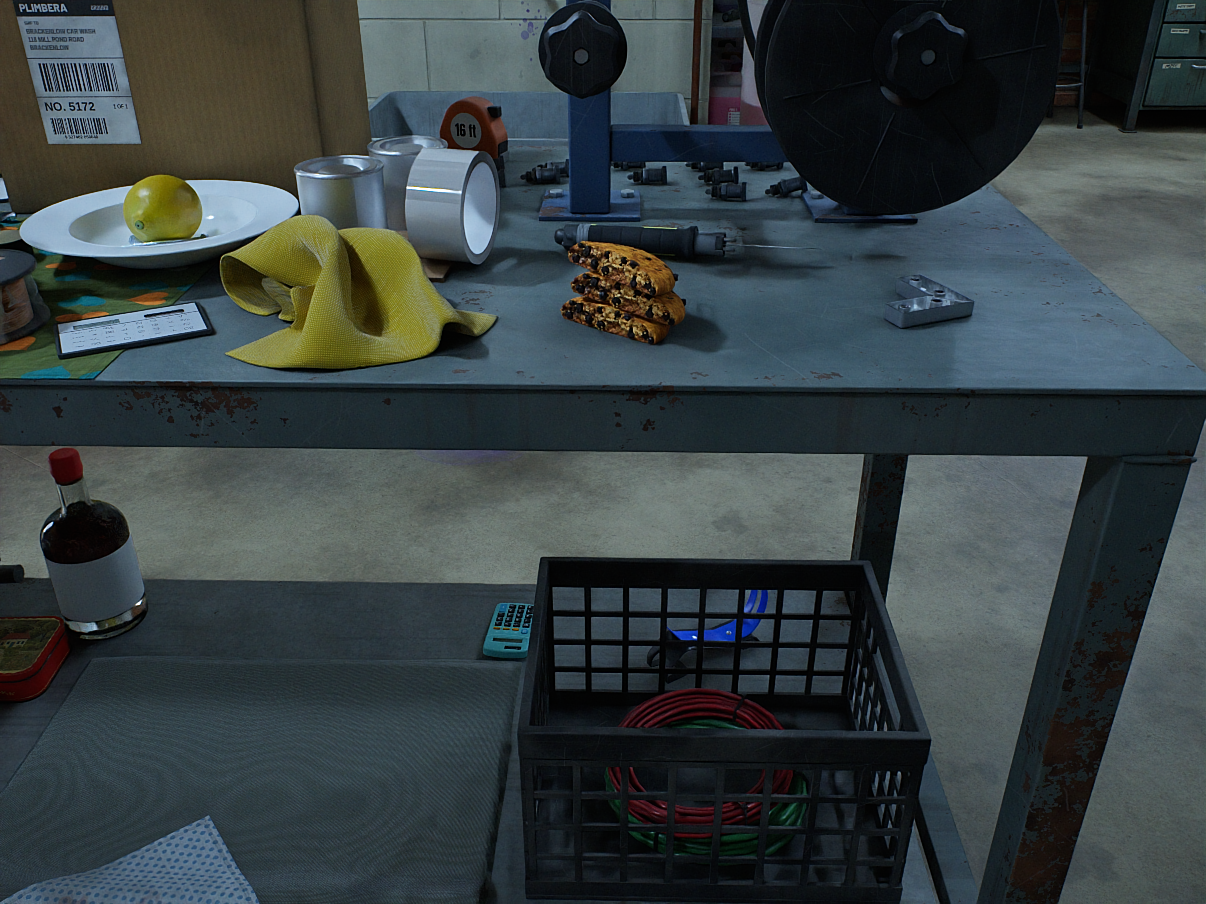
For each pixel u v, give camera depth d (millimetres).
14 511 2176
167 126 1018
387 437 734
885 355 748
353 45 1169
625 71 2857
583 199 1032
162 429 735
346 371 725
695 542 2073
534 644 1135
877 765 1029
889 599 1911
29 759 1306
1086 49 5757
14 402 728
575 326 796
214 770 1288
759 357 745
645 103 2832
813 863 1097
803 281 883
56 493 2239
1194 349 2905
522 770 1050
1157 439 721
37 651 1423
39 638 1447
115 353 750
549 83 2876
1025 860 920
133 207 906
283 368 730
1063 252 949
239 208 986
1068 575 815
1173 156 4862
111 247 857
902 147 892
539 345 764
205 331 779
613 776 1196
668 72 2855
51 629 1464
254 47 985
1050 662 847
